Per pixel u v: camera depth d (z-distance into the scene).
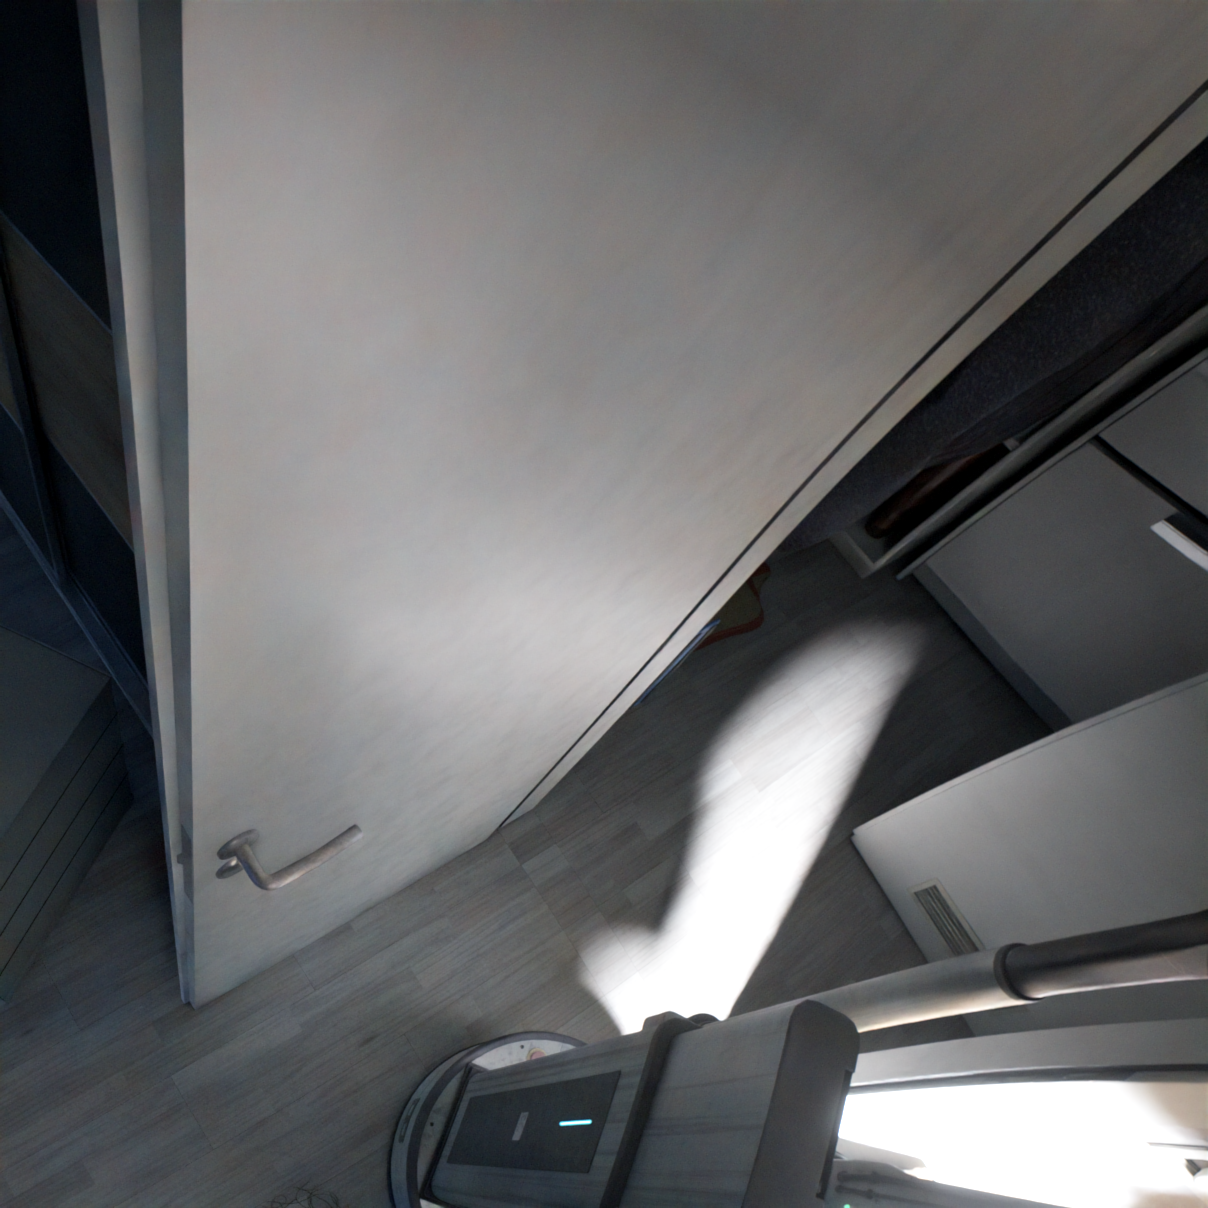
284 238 0.250
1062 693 2.030
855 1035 0.667
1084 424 1.889
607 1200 0.865
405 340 0.327
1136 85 0.456
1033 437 1.734
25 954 1.852
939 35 0.326
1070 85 0.416
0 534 2.242
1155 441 1.705
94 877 2.008
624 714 2.124
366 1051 1.917
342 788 0.948
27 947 1.840
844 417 0.673
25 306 1.225
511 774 1.433
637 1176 0.850
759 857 2.034
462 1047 1.919
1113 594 1.856
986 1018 1.861
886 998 0.687
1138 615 1.840
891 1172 0.737
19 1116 1.880
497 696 0.941
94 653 2.147
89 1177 1.851
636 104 0.266
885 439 0.924
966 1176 1.076
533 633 0.800
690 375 0.465
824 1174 0.649
